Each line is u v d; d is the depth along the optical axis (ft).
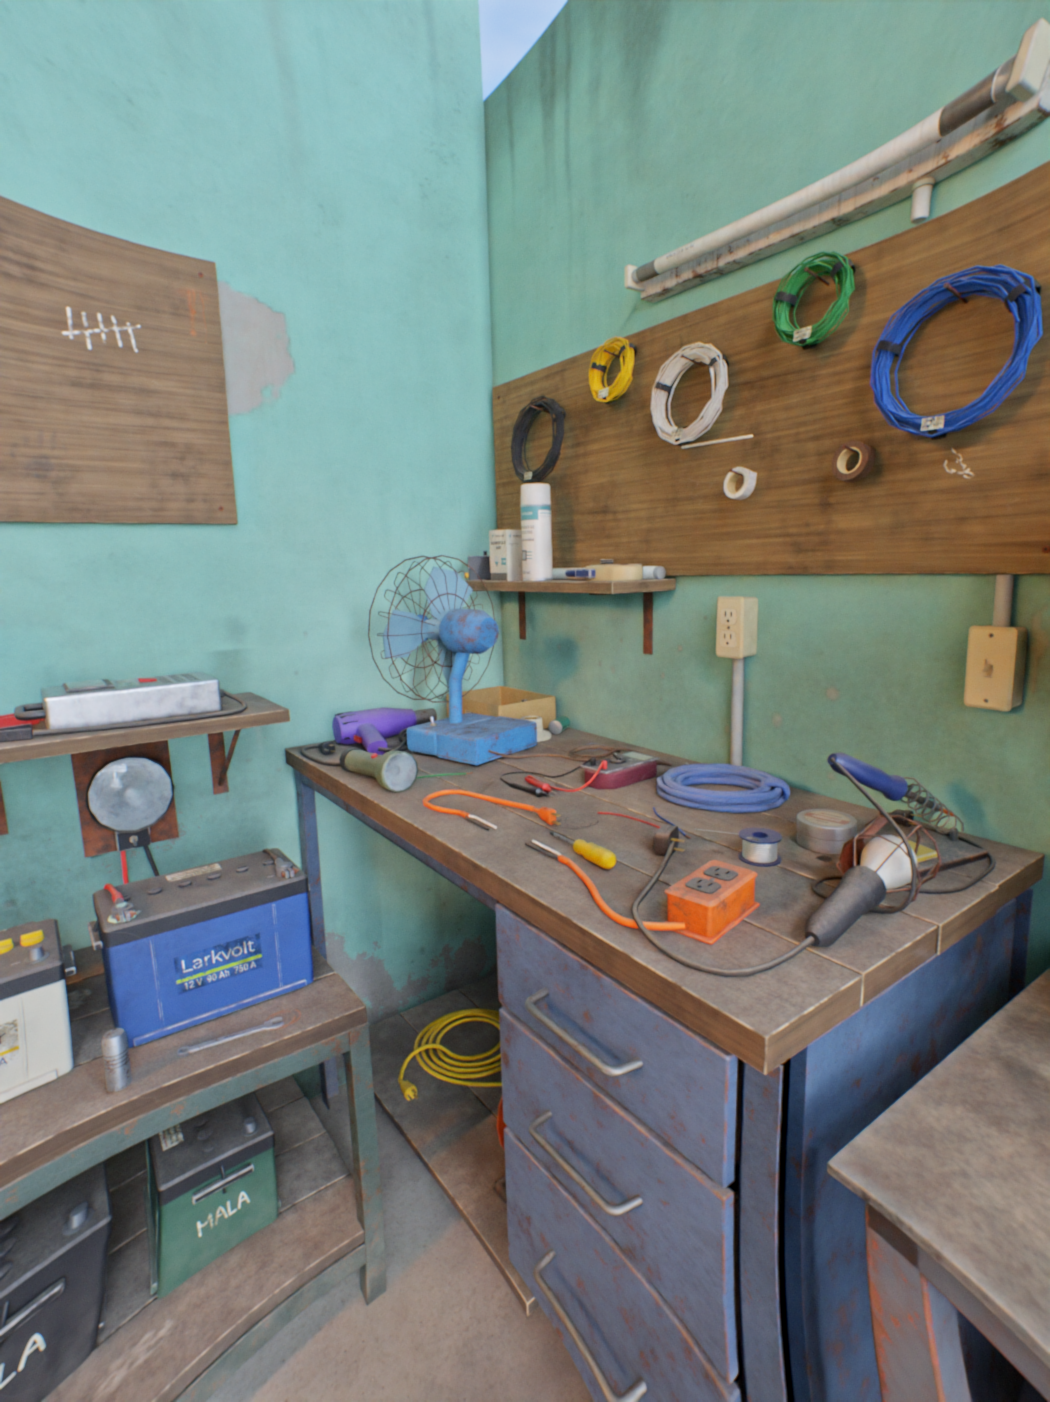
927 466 3.269
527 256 5.447
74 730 3.857
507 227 5.599
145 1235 4.237
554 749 5.004
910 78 3.245
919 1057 2.567
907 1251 1.795
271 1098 5.188
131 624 4.643
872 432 3.452
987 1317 1.685
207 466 4.740
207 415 4.703
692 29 4.085
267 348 4.932
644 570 4.622
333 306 5.161
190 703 4.280
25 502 4.186
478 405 5.949
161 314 4.478
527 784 4.221
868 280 3.377
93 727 3.902
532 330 5.503
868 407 3.453
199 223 4.602
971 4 3.106
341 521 5.379
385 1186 4.941
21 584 4.272
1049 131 2.902
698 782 4.143
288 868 4.069
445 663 5.147
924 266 3.177
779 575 4.018
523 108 5.285
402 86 5.274
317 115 4.953
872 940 2.439
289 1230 4.166
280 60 4.807
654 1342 2.534
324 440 5.237
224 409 4.759
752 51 3.808
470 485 5.989
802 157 3.630
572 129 4.905
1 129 4.113
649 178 4.422
